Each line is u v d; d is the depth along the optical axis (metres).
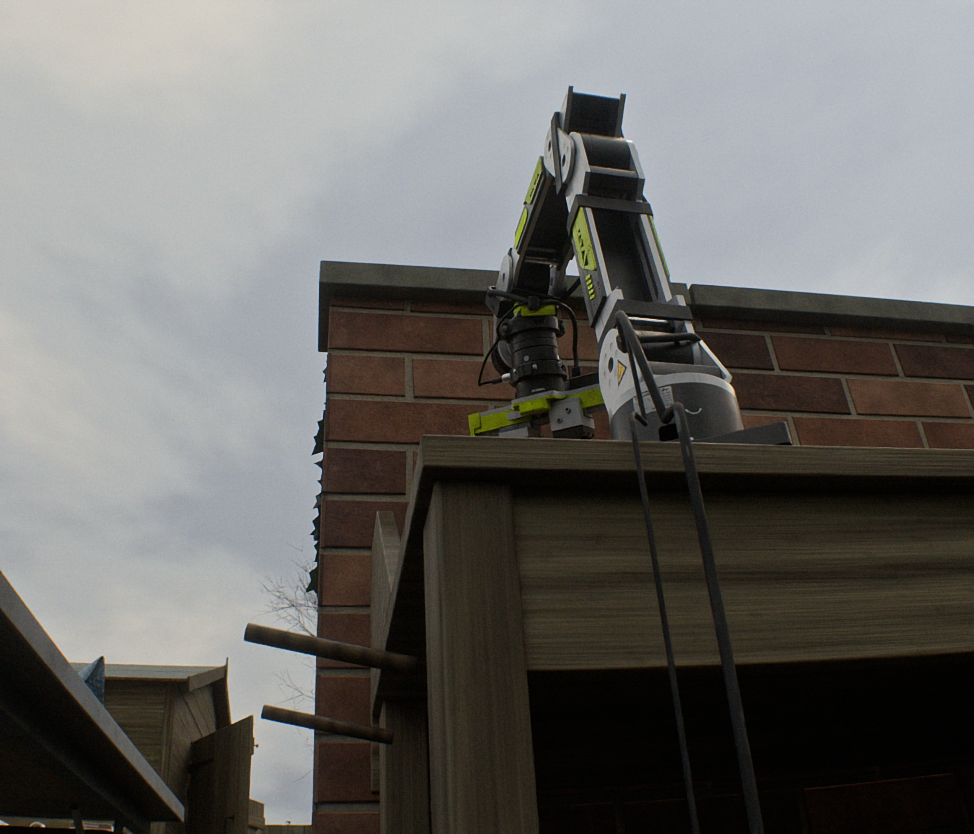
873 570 0.527
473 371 1.283
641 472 0.482
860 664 0.502
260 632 0.566
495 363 1.143
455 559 0.482
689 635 0.487
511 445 0.514
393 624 0.704
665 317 0.706
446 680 0.446
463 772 0.422
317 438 1.345
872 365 1.410
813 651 0.492
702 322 1.404
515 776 0.424
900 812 1.018
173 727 4.673
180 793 4.967
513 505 0.515
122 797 1.241
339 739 0.982
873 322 1.447
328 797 0.942
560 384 1.049
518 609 0.472
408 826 0.822
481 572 0.481
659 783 1.003
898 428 1.349
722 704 0.992
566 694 0.908
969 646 0.507
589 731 0.963
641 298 0.790
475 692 0.444
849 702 1.024
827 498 0.550
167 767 4.545
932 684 1.010
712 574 0.443
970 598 0.526
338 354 1.265
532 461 0.511
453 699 0.441
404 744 0.864
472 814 0.411
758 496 0.543
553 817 0.966
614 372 0.692
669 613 0.492
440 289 1.325
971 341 1.481
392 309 1.324
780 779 1.024
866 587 0.519
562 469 0.511
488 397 1.262
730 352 1.377
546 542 0.505
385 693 0.868
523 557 0.498
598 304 0.745
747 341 1.396
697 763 0.960
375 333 1.293
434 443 0.507
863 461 0.547
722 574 0.510
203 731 5.952
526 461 0.510
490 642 0.460
